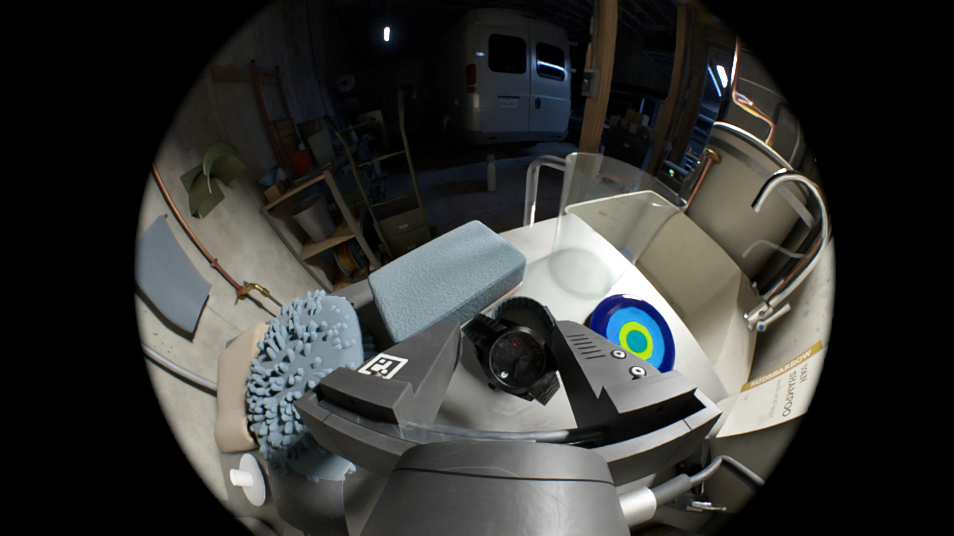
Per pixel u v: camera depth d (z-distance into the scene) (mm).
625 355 70
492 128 2330
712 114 1334
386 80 4634
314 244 947
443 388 86
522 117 2322
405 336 146
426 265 195
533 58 1611
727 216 323
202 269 197
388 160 3742
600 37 400
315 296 179
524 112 2266
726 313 238
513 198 2139
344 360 132
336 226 1052
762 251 223
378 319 211
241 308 370
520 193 2223
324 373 118
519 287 231
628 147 1817
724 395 98
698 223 464
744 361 134
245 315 383
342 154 956
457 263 195
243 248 427
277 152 634
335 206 1065
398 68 4400
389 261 1306
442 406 151
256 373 103
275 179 564
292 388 102
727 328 196
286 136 698
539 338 107
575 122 3504
